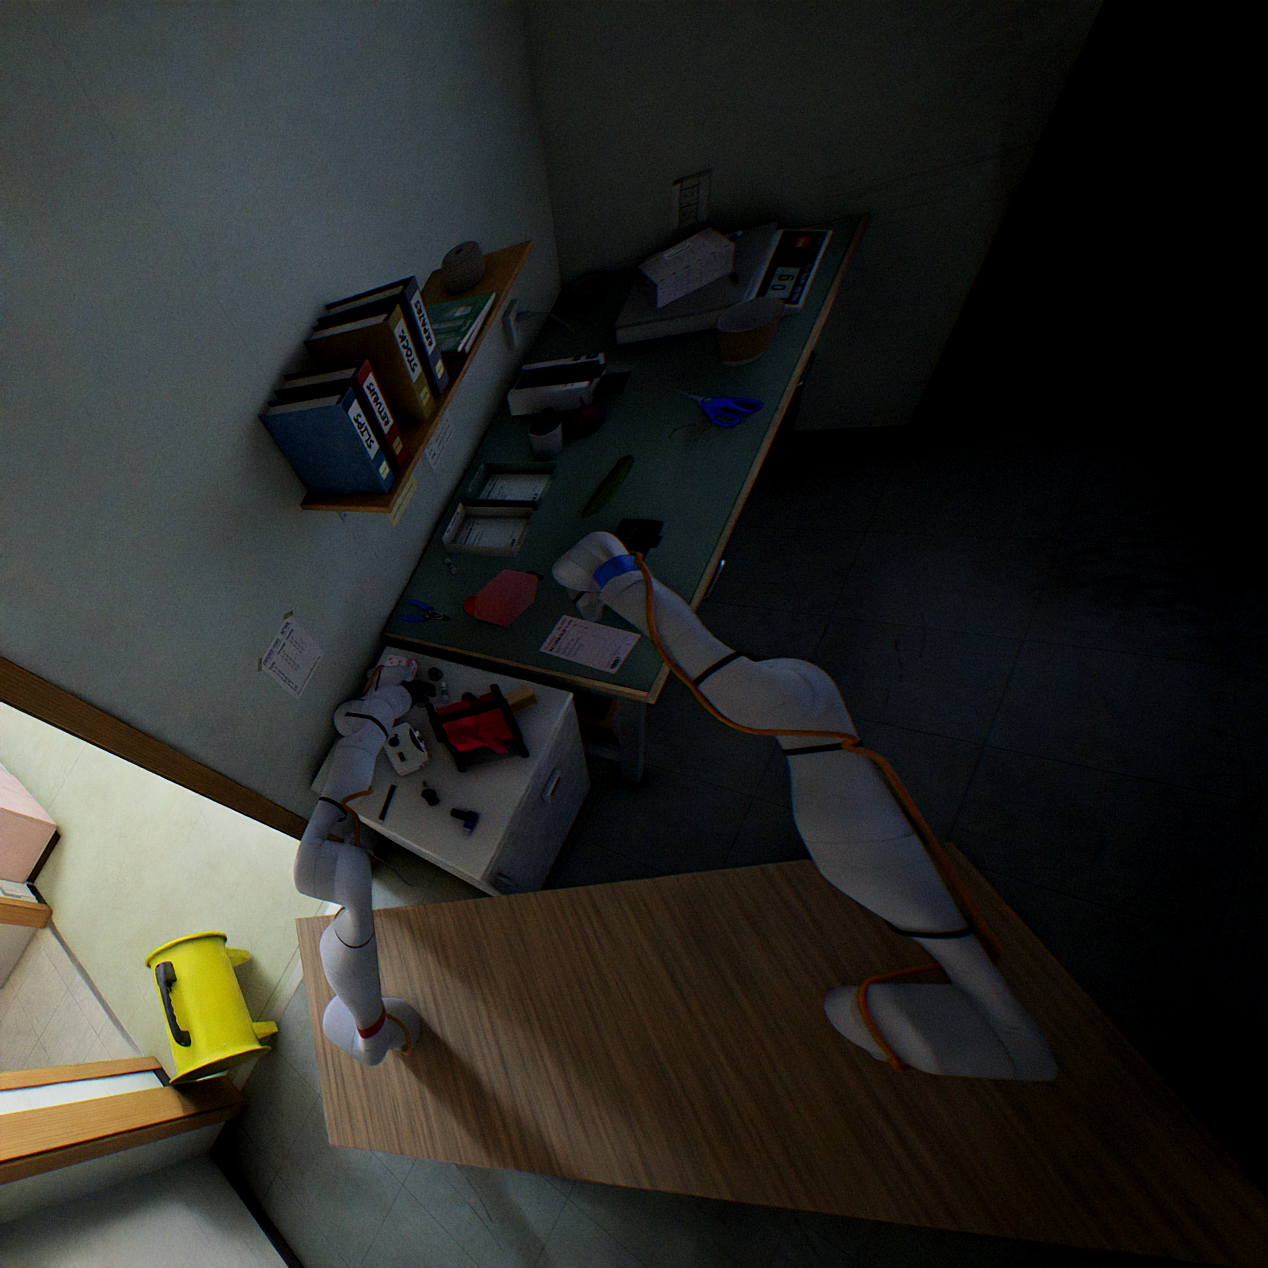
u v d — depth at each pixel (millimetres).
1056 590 1160
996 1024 515
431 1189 1419
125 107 682
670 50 1061
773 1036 784
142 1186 1503
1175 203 930
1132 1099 588
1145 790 984
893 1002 566
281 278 920
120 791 2977
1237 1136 789
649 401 1241
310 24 811
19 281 667
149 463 864
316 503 1082
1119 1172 575
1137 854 962
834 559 1441
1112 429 1199
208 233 809
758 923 845
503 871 1151
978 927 536
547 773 1145
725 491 1057
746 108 1076
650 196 1285
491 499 1367
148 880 2565
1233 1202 530
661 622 748
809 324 1084
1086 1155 592
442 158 1089
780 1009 791
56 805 3300
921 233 1096
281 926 2036
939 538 1320
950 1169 644
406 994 1129
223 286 853
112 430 807
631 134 1205
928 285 1159
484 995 1041
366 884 732
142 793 2857
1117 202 957
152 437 853
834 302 1273
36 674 847
